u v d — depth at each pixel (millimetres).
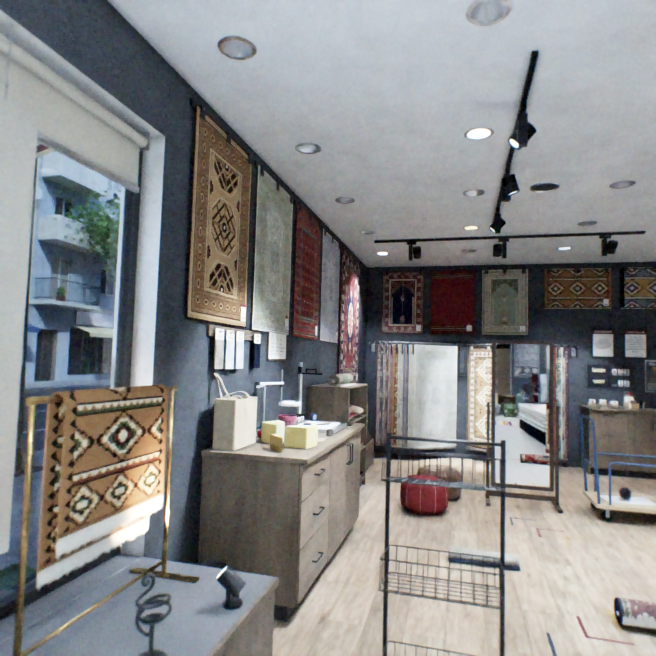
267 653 2195
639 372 7073
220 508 2864
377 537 4085
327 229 5758
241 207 3454
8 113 1720
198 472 2970
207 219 2991
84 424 1707
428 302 7913
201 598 2053
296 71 2664
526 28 2271
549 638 2645
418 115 3101
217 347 3090
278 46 2455
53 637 1742
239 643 1911
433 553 3778
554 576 3428
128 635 1768
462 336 7740
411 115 3103
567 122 3135
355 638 2592
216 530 2861
